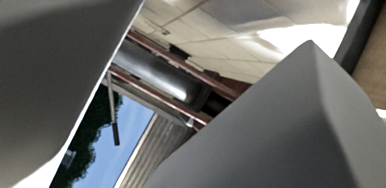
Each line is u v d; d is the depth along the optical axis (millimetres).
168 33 2326
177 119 4545
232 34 1341
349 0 553
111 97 1390
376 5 455
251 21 1028
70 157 9856
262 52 1349
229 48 1667
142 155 4543
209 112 991
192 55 2926
